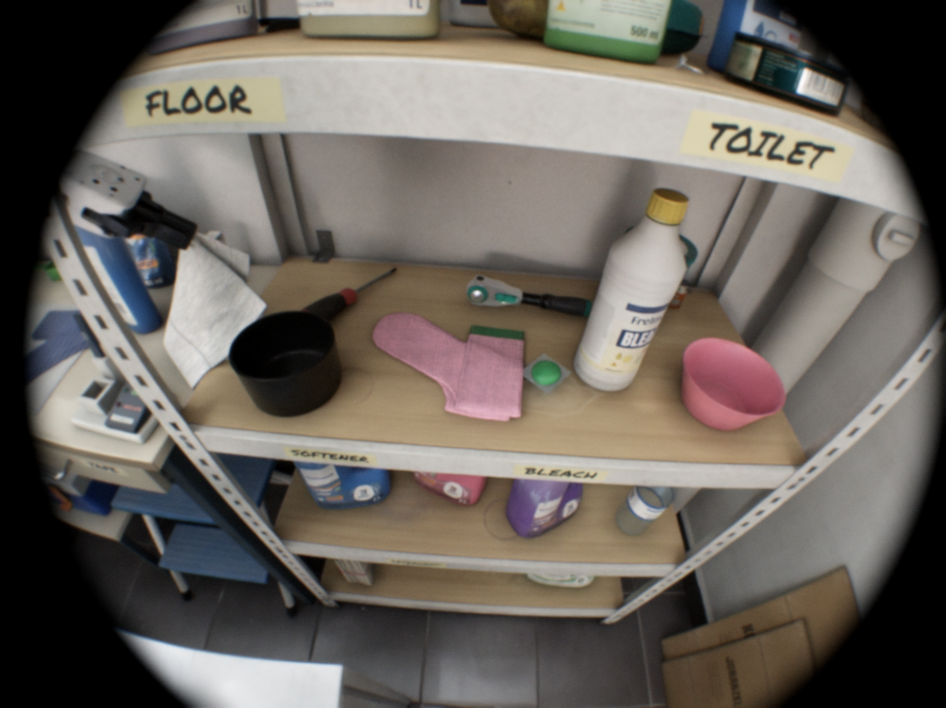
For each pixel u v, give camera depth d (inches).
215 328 20.11
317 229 27.66
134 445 17.67
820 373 29.21
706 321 26.02
